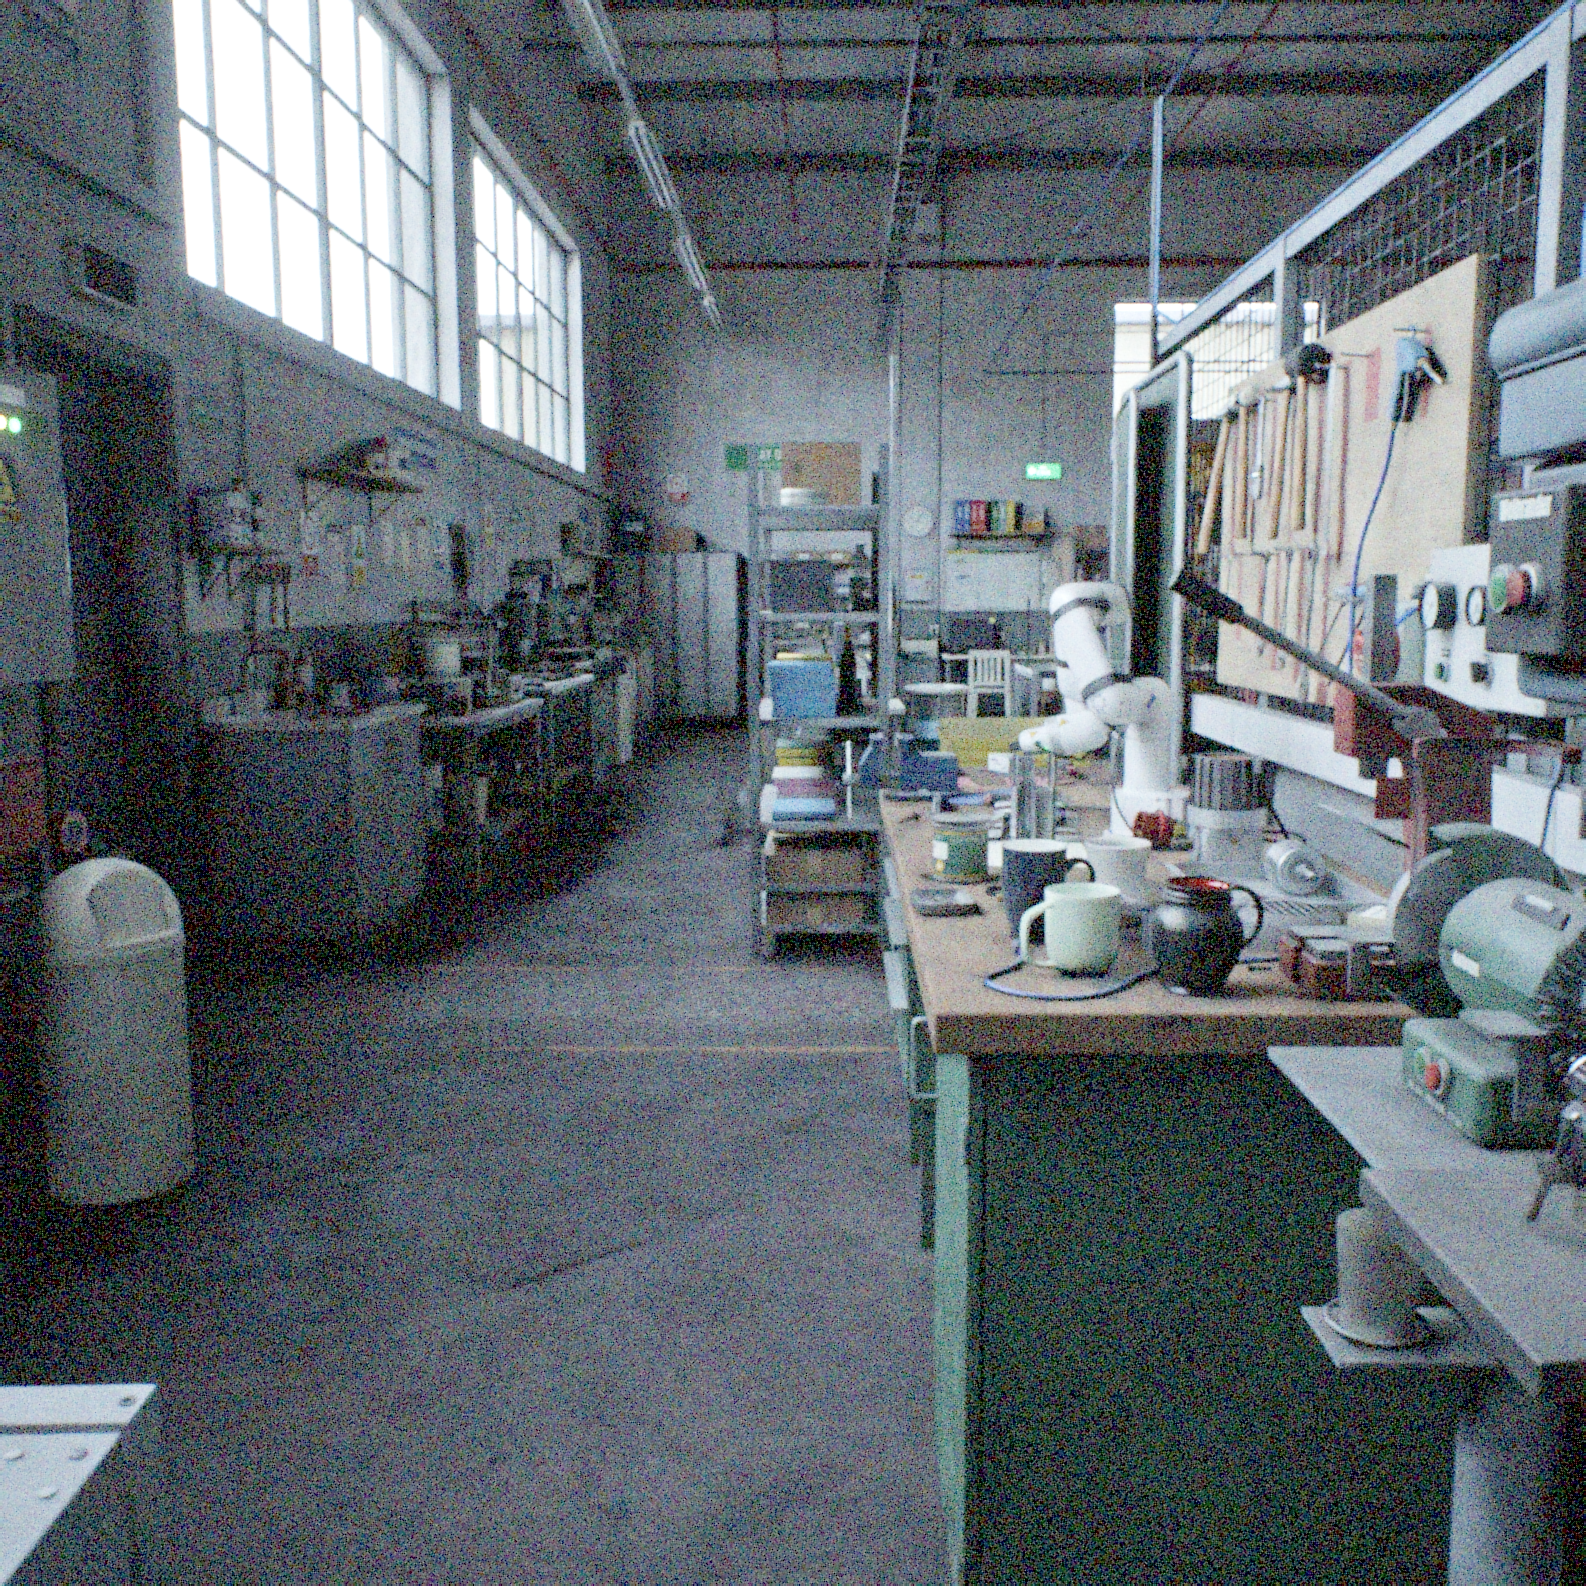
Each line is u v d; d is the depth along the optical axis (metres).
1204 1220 1.605
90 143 4.545
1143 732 2.657
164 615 5.108
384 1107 3.861
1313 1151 1.593
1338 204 2.586
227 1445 2.316
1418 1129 1.253
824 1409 2.413
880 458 5.208
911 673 15.010
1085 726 2.779
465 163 9.162
